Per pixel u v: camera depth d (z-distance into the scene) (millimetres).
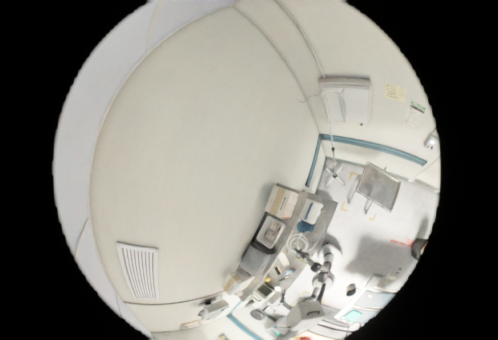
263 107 599
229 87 437
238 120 514
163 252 372
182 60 271
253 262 671
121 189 244
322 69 545
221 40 323
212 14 213
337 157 1736
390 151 691
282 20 289
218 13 224
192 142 401
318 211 970
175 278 417
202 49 296
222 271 682
